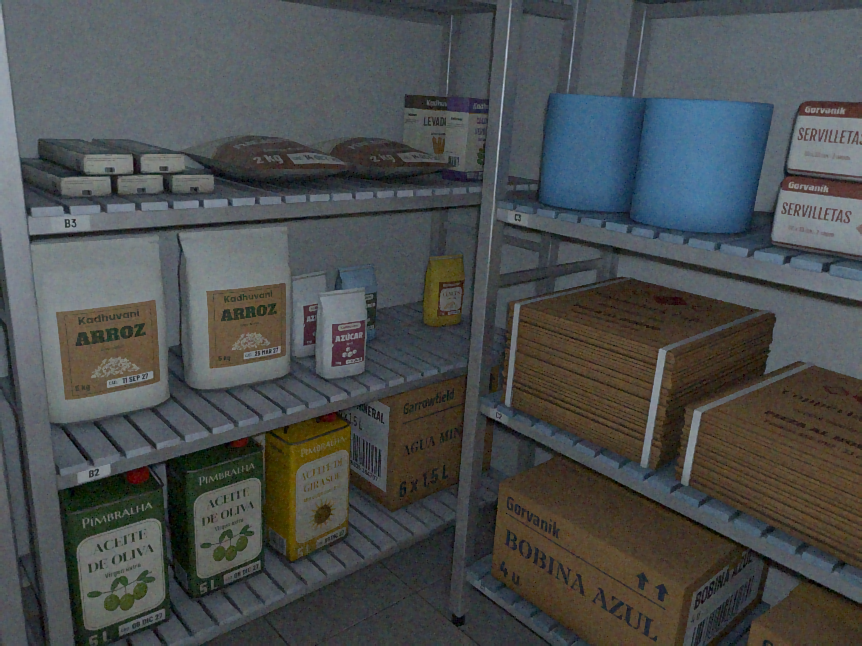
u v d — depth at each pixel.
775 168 1.364
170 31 1.441
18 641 1.105
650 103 1.109
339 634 1.578
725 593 1.327
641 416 1.180
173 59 1.459
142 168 1.115
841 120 0.922
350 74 1.744
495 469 1.984
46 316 1.146
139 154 1.110
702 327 1.266
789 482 1.013
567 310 1.320
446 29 1.877
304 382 1.462
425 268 2.082
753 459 1.048
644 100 1.200
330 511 1.575
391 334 1.785
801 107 0.960
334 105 1.737
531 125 1.794
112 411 1.244
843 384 1.260
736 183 1.066
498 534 1.498
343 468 1.571
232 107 1.568
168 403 1.323
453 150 1.573
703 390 1.231
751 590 1.437
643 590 1.241
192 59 1.484
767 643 1.124
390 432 1.697
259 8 1.550
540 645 1.581
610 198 1.233
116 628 1.287
